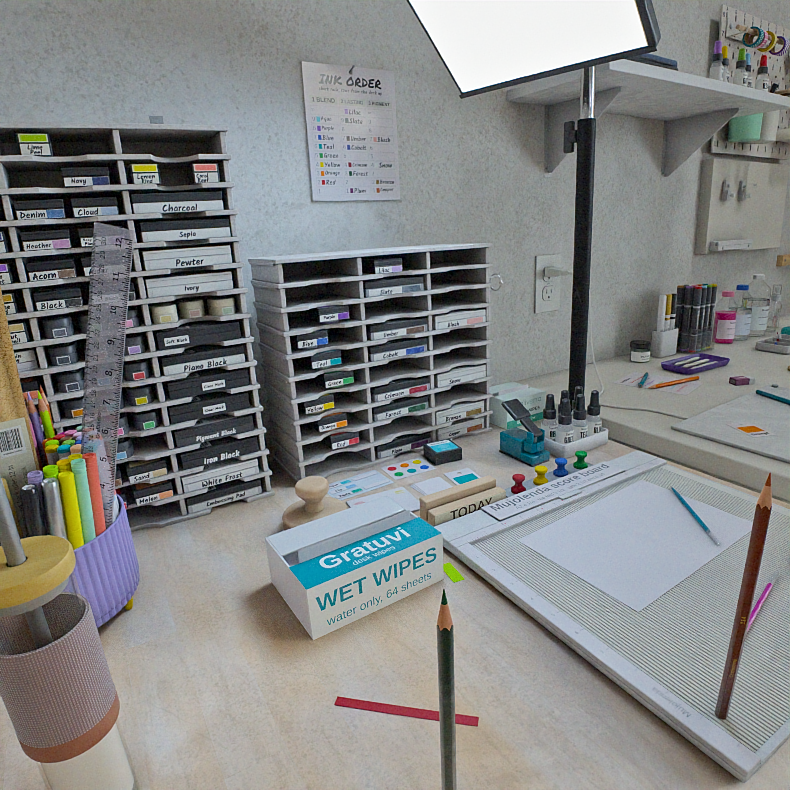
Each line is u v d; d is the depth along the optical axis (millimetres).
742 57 982
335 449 736
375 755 333
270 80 722
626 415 870
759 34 1140
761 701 341
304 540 490
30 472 394
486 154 934
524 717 354
